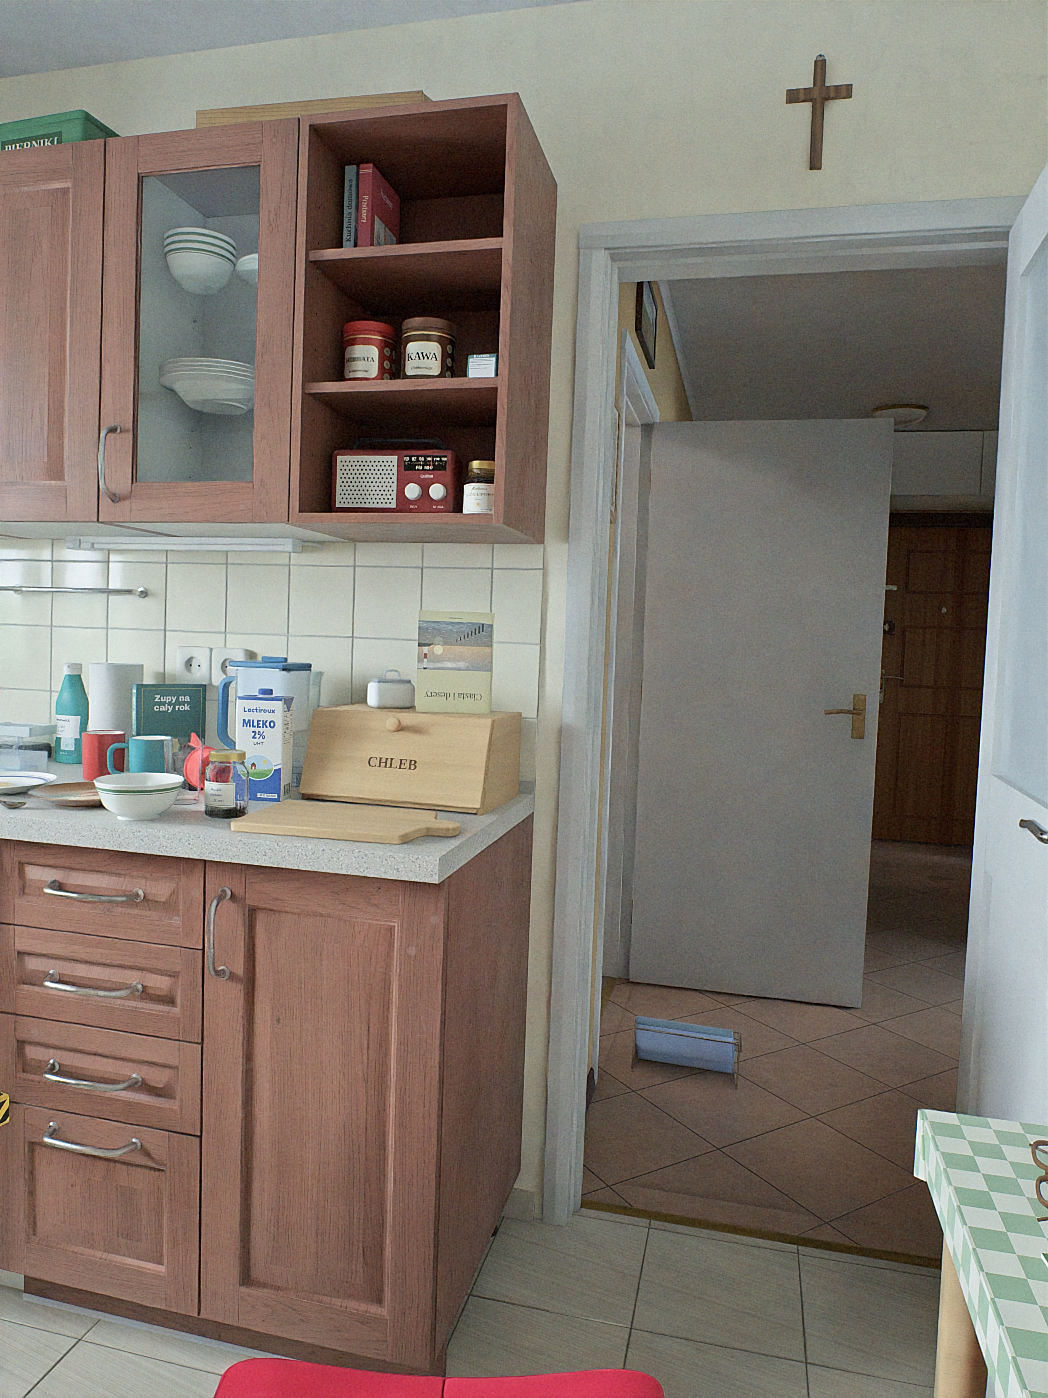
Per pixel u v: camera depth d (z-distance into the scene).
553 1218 1.969
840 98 1.751
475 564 1.955
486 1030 1.659
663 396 3.618
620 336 2.475
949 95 1.710
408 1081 1.417
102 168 1.757
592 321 1.871
